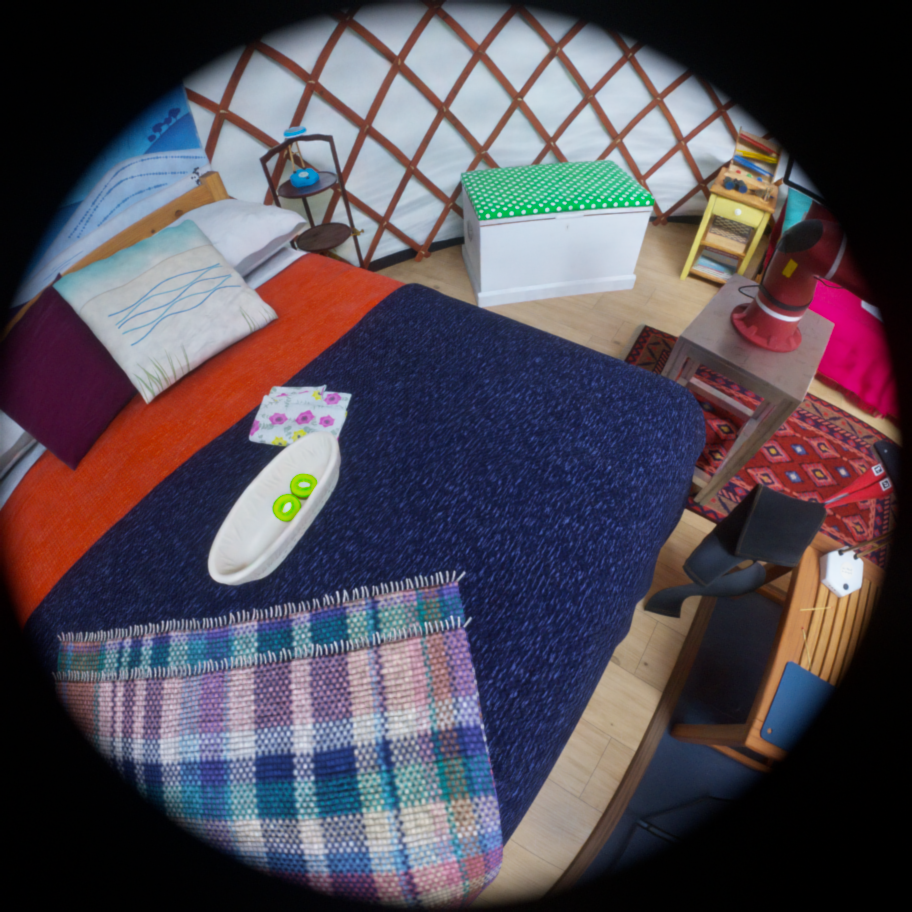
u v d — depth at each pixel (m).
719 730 0.793
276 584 0.729
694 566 0.903
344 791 0.531
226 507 0.830
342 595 0.709
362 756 0.558
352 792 0.530
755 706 0.727
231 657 0.648
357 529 0.779
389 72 1.587
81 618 0.707
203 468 0.889
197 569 0.755
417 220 2.268
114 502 0.875
